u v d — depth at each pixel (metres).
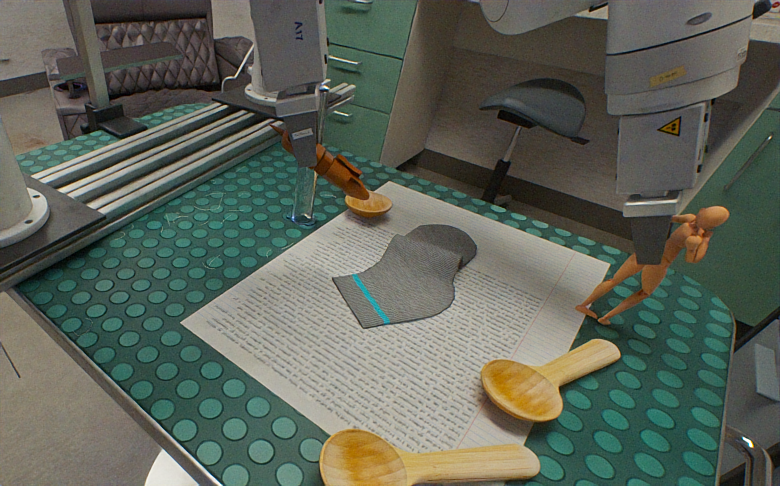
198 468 0.317
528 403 0.353
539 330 0.424
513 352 0.402
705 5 0.271
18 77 3.235
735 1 0.269
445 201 0.607
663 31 0.286
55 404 1.292
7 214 0.441
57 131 2.785
